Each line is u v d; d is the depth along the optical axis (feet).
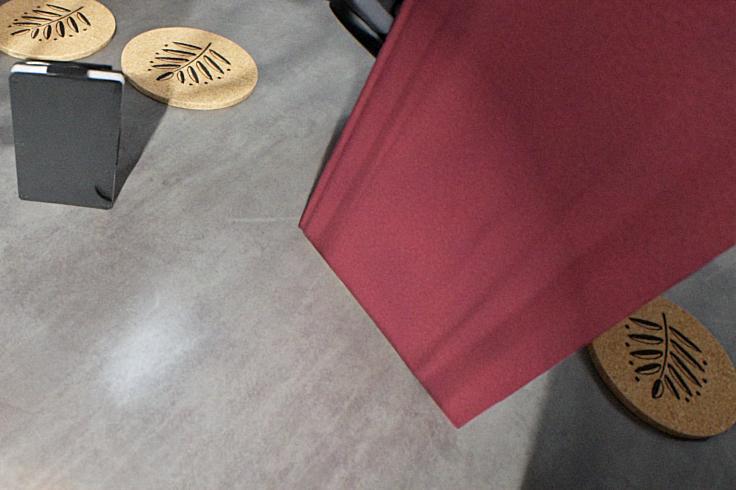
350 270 0.956
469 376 0.792
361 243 0.905
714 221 0.441
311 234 1.019
